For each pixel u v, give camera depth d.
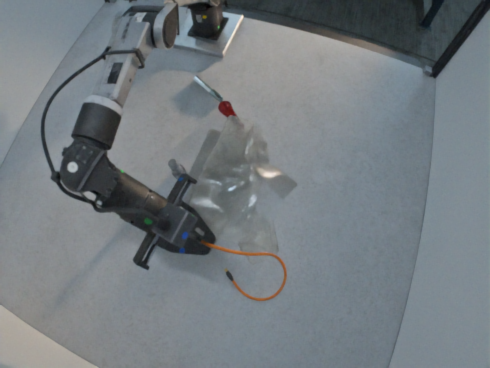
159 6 0.428
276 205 0.609
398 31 1.777
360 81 0.701
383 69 0.712
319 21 1.808
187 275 0.570
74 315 0.545
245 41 0.751
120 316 0.545
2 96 0.607
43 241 0.597
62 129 0.688
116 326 0.538
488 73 0.444
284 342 0.523
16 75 0.628
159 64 0.737
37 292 0.560
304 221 0.597
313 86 0.699
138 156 0.655
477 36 0.500
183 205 0.420
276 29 0.763
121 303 0.554
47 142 0.679
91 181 0.333
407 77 0.704
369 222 0.590
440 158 0.581
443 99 0.628
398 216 0.591
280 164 0.637
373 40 1.757
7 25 0.548
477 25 0.504
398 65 0.717
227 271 0.564
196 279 0.567
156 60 0.742
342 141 0.650
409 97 0.684
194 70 0.725
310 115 0.673
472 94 0.493
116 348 0.524
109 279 0.569
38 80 0.706
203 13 0.661
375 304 0.537
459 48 0.581
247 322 0.538
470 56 0.522
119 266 0.578
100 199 0.355
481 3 0.466
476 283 0.348
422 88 0.692
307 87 0.698
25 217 0.617
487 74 0.447
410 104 0.677
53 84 0.739
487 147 0.412
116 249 0.589
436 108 0.660
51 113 0.707
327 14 1.830
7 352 0.394
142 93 0.710
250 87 0.702
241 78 0.712
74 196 0.372
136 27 0.395
